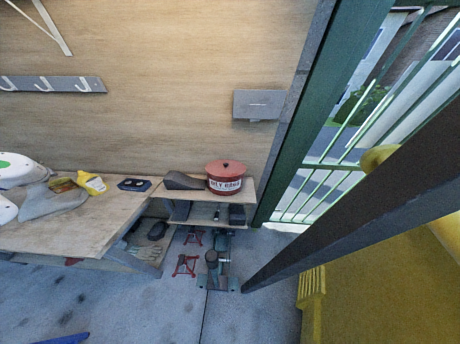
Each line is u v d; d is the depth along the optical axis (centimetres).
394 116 63.3
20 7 39.9
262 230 139.8
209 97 53.3
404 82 52.1
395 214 11.7
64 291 95.0
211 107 56.0
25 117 66.2
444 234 23.9
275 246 125.2
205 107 56.2
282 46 41.5
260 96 48.2
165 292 95.3
